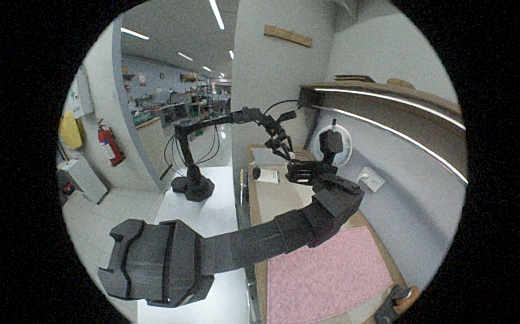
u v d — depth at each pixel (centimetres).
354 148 51.1
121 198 89.6
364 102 41.9
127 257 5.2
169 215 45.1
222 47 236.7
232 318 17.8
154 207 98.9
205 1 61.4
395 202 28.0
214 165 186.1
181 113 456.1
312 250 29.3
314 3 32.1
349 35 36.5
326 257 27.0
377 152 38.0
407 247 17.8
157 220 40.8
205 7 73.8
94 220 48.5
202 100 315.3
